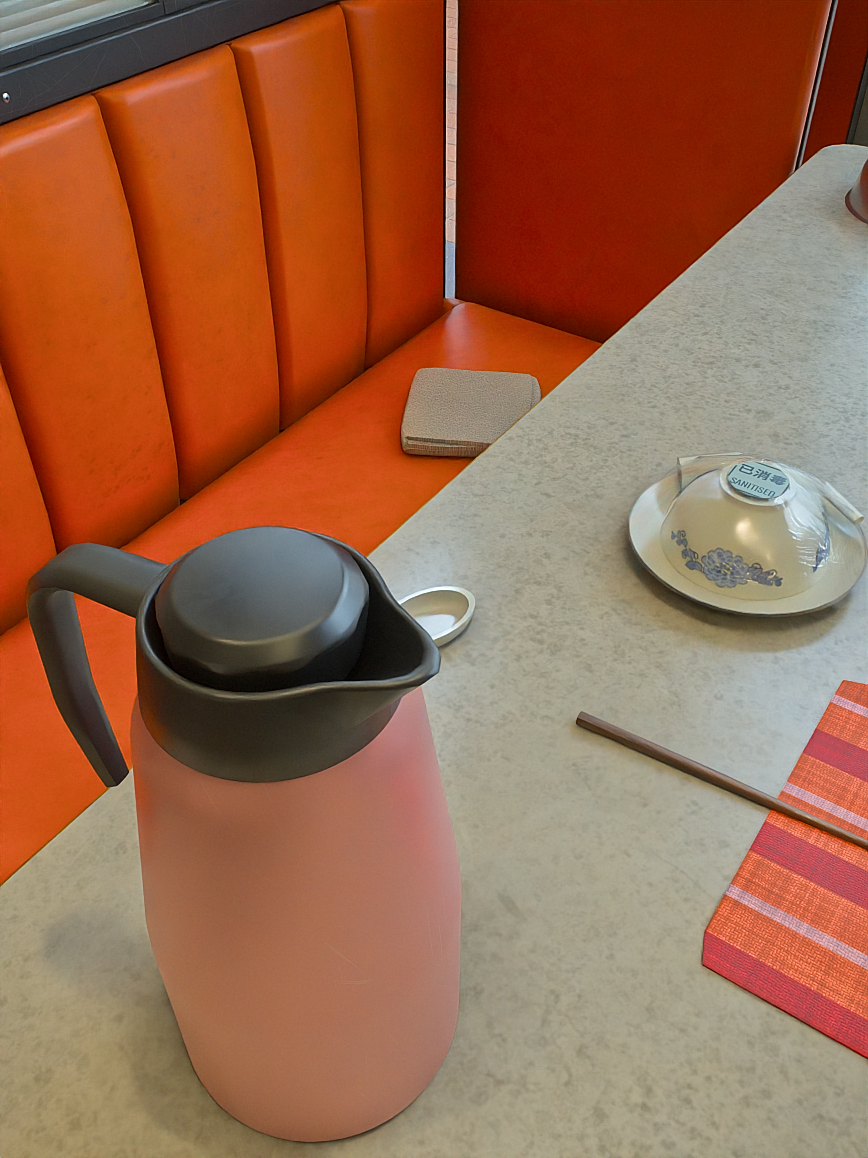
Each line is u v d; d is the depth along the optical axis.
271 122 1.175
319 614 0.310
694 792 0.582
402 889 0.366
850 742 0.605
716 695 0.634
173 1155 0.447
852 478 0.790
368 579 0.340
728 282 1.019
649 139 1.355
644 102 1.332
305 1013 0.377
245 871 0.335
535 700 0.632
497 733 0.614
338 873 0.342
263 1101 0.426
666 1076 0.470
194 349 1.202
